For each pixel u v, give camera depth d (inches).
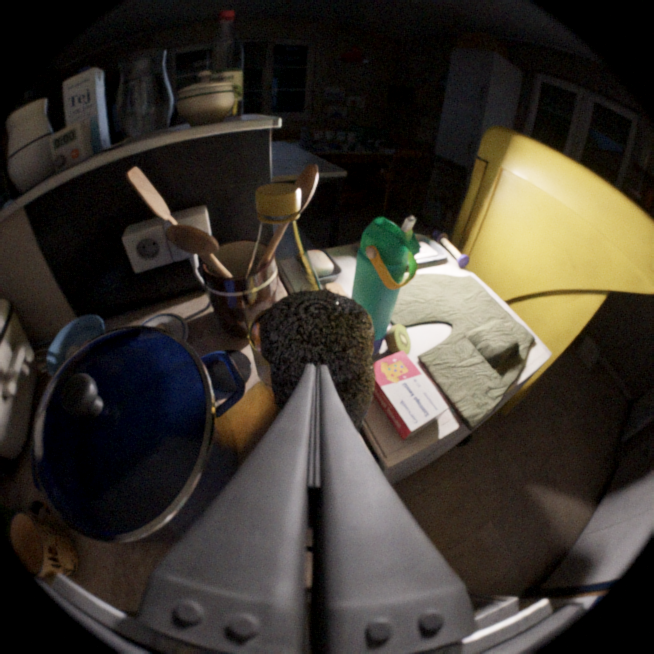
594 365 62.92
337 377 6.68
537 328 27.19
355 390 7.19
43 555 3.37
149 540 6.20
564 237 20.07
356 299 15.93
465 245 33.22
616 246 14.21
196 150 12.65
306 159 55.85
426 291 24.28
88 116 9.31
